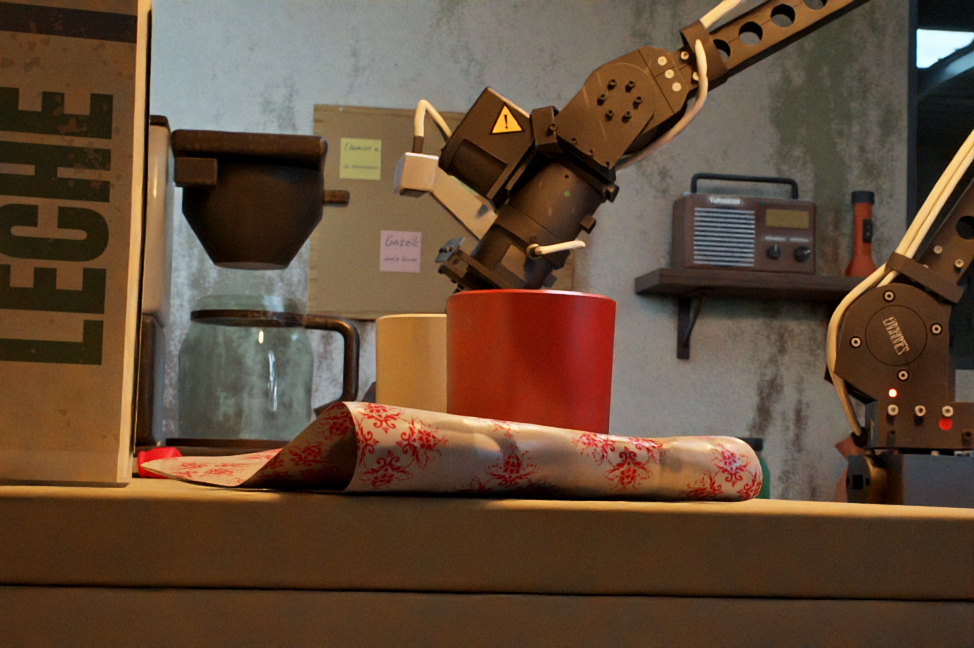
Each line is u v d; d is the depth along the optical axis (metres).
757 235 3.458
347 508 0.583
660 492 0.630
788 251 3.468
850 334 1.319
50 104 0.627
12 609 0.564
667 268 3.364
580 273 3.544
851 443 3.432
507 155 1.360
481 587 0.589
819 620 0.605
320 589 0.582
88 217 0.629
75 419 0.624
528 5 3.563
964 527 0.616
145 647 0.570
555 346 0.833
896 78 3.676
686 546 0.600
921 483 1.301
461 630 0.586
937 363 1.313
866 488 1.320
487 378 0.836
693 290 3.457
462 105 3.529
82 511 0.570
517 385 0.831
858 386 1.316
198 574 0.574
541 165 1.371
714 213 3.443
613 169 1.362
